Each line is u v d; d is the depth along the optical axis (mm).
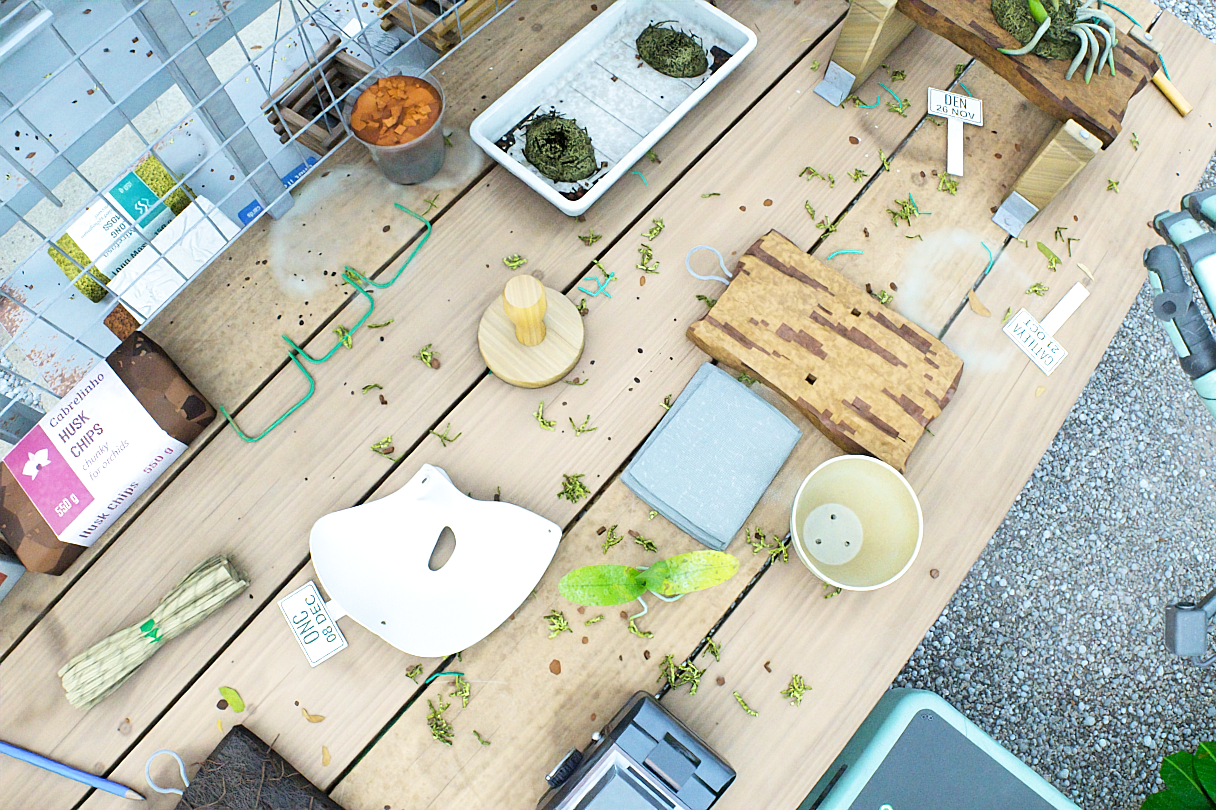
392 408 656
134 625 573
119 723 563
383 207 719
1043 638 1411
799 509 604
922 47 799
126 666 561
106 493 582
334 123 1071
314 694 577
